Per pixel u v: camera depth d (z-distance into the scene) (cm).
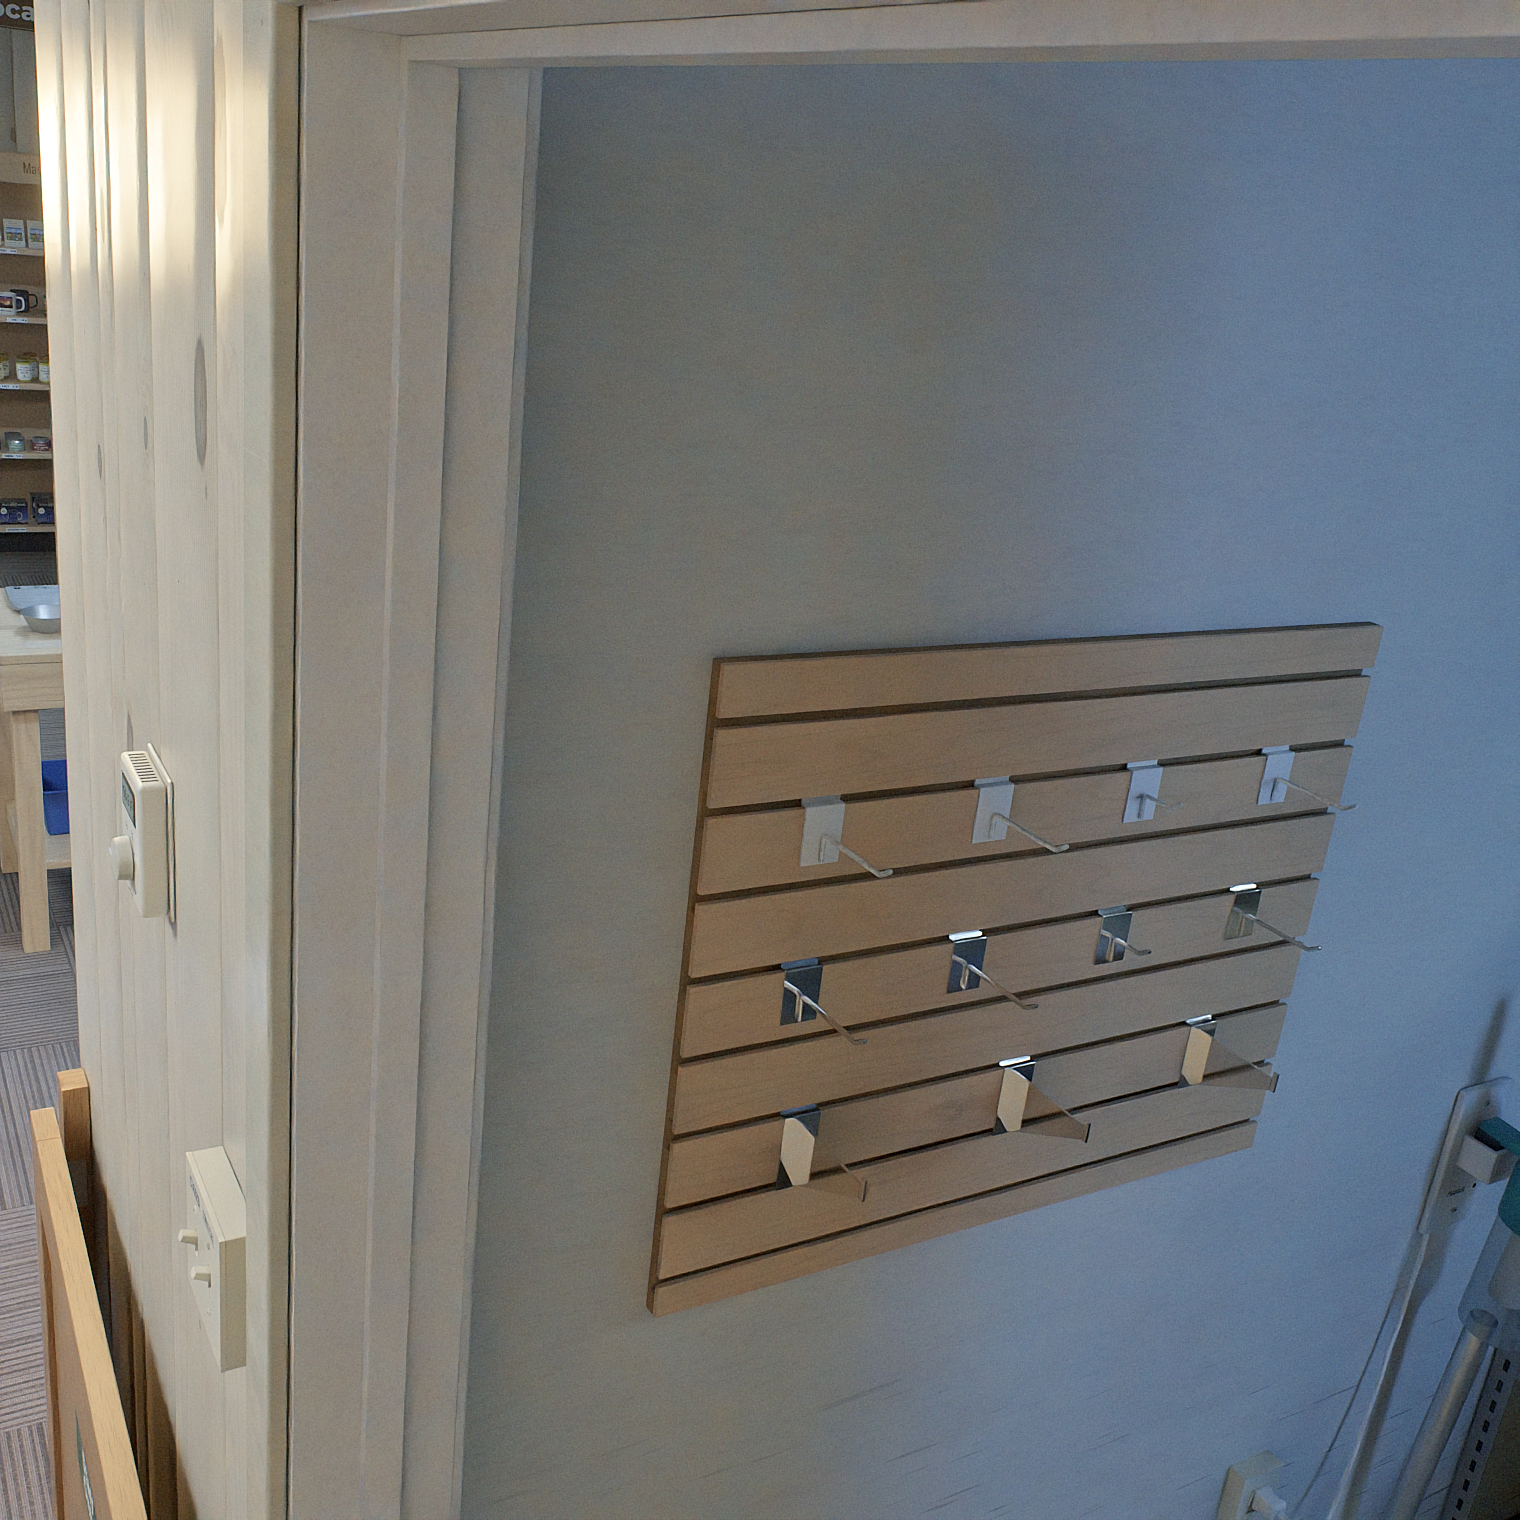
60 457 171.7
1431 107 139.9
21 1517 239.6
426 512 89.1
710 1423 153.8
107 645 153.0
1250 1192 186.8
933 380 123.8
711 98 106.8
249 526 90.7
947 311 122.2
